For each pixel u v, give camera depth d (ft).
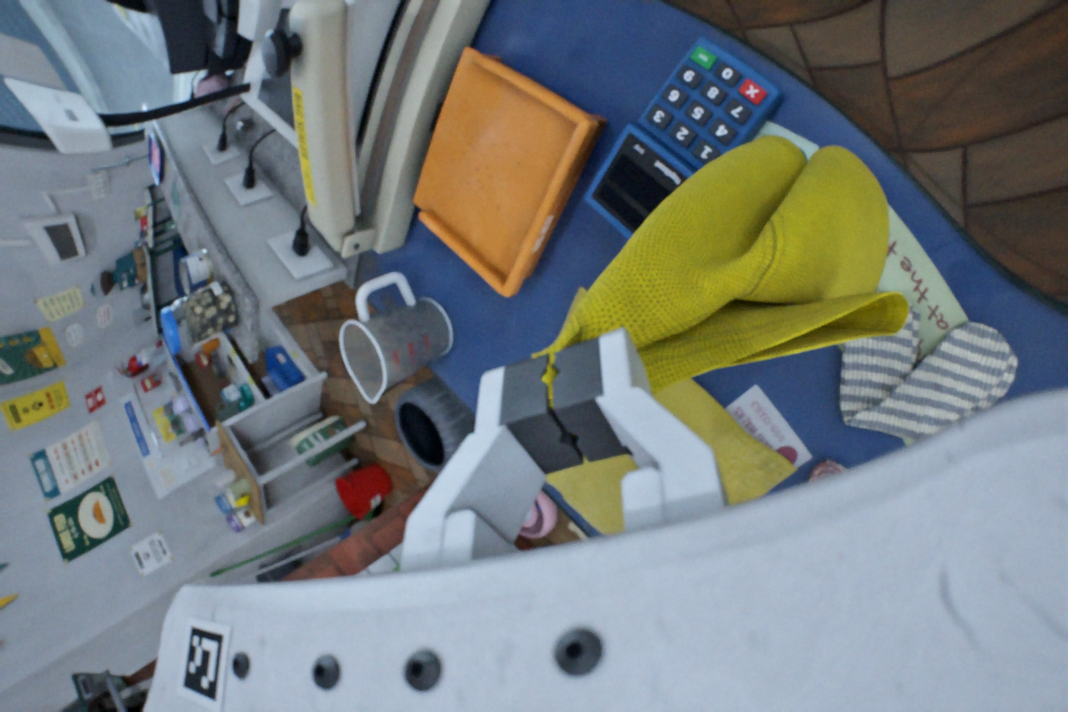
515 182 1.647
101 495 8.006
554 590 0.202
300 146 1.640
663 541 0.197
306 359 10.978
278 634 0.248
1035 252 2.462
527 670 0.184
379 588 0.243
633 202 1.359
